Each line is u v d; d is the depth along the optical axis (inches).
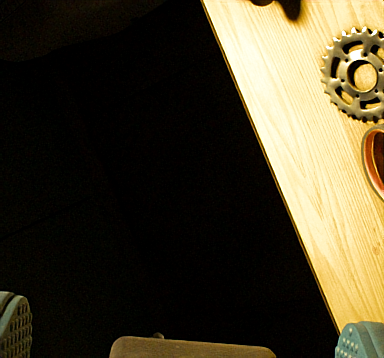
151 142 69.94
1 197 64.01
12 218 64.29
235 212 65.85
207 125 64.42
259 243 65.23
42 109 69.20
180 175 68.88
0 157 64.85
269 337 68.54
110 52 69.37
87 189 70.75
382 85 20.44
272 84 23.11
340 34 20.93
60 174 68.94
